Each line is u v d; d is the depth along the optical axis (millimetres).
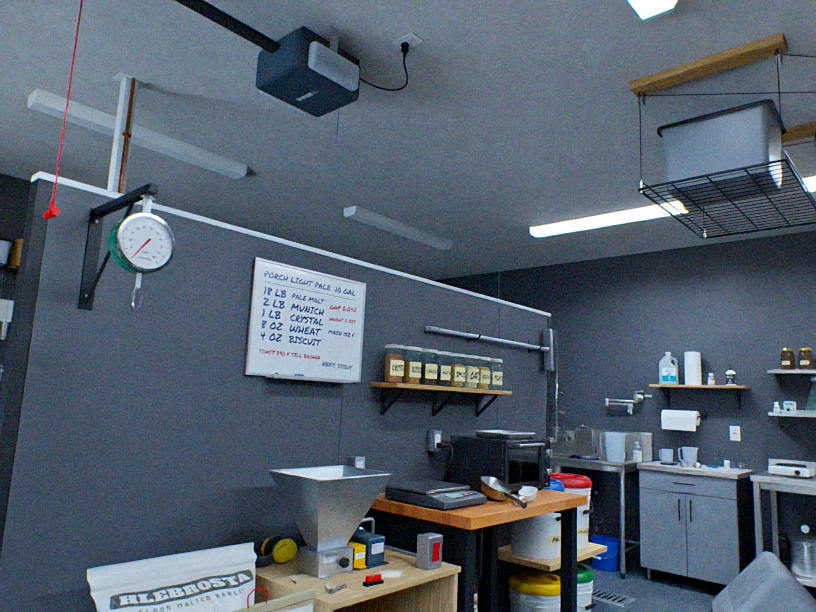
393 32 2426
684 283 5333
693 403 5140
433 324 3107
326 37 2480
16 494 1679
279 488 2099
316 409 2495
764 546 4645
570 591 2858
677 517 4623
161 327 2024
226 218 5122
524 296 6424
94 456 1838
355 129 3316
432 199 4406
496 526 3224
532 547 3195
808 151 3336
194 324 2114
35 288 1748
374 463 2723
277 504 2320
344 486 2029
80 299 1834
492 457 2843
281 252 2417
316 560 2025
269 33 2470
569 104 2938
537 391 3847
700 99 2836
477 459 2898
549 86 2781
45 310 1765
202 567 1864
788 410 4518
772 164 2469
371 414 2730
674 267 5411
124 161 2795
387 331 2846
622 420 5528
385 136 3387
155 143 3466
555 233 4890
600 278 5873
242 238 2285
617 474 5488
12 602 1655
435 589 2266
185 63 2725
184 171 4068
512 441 2853
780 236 4880
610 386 5650
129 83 2857
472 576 2289
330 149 3599
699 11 2216
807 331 4662
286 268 2415
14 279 4282
